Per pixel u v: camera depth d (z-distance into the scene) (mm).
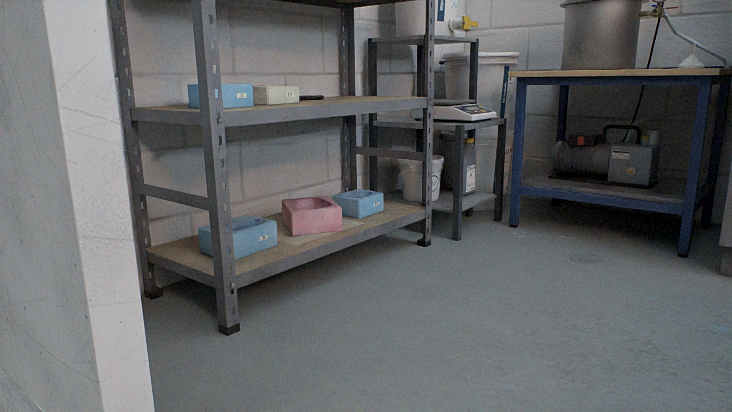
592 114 2351
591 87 2332
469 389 1037
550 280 1577
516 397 1009
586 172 2062
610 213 2316
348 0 1873
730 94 2022
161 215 1527
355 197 1858
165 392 1041
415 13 1963
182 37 1498
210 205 1204
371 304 1428
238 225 1467
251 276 1299
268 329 1295
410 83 2366
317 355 1171
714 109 2064
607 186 1970
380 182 2300
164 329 1302
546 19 2398
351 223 1688
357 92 2102
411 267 1699
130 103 1386
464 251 1846
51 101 393
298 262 1417
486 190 2367
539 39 2434
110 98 415
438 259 1769
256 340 1242
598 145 2035
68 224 418
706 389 1027
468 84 2268
